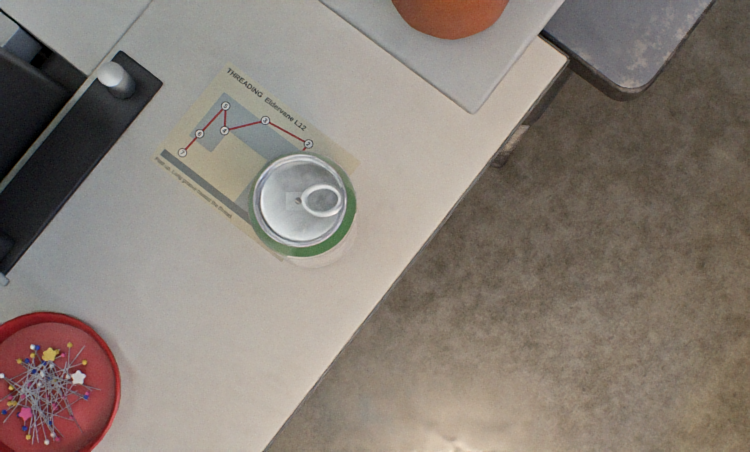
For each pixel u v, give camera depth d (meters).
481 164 0.689
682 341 1.428
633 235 1.446
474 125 0.693
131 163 0.690
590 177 1.457
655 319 1.431
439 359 1.426
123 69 0.665
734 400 1.417
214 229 0.685
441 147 0.691
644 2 0.723
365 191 0.687
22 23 0.703
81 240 0.684
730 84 1.472
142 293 0.680
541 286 1.438
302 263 0.621
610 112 1.468
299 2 0.704
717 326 1.430
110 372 0.665
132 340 0.676
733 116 1.466
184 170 0.689
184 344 0.675
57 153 0.685
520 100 0.695
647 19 0.722
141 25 0.702
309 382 0.672
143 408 0.670
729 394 1.418
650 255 1.443
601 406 1.417
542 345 1.428
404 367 1.425
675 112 1.468
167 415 0.670
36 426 0.661
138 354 0.675
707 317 1.431
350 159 0.690
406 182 0.688
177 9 0.704
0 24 0.703
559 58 0.698
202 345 0.675
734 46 1.479
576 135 1.464
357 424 1.416
